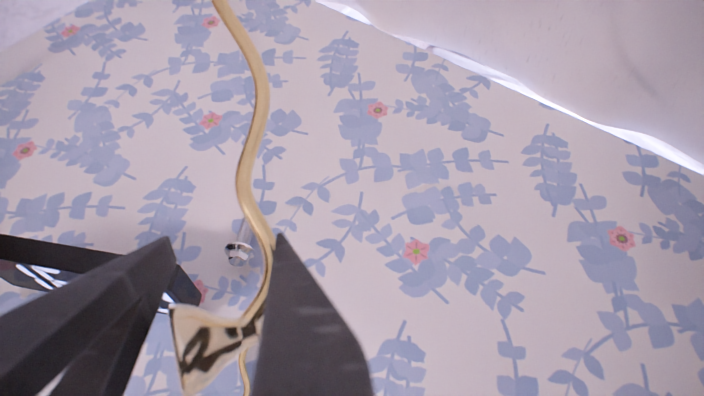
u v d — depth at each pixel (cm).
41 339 8.8
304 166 44.9
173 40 56.1
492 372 33.9
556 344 34.8
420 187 43.1
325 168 44.7
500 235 40.1
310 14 58.1
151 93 51.2
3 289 38.8
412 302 37.0
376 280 38.1
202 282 38.5
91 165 45.8
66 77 53.1
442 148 45.6
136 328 12.0
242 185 14.3
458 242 39.8
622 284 37.3
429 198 42.4
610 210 41.1
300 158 45.5
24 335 8.9
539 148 45.2
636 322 35.6
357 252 39.6
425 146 45.8
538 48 46.0
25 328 9.1
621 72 41.5
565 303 36.6
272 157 45.6
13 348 8.5
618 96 43.4
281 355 8.1
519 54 48.2
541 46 45.6
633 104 43.5
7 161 46.4
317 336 8.5
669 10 35.9
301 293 10.0
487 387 33.3
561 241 39.6
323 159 45.3
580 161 44.2
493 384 33.4
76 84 52.4
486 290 37.4
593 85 44.1
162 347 35.7
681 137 43.6
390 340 35.4
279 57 53.8
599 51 41.6
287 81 51.5
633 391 32.9
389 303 37.0
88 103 50.6
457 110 48.3
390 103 49.2
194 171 45.0
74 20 59.0
